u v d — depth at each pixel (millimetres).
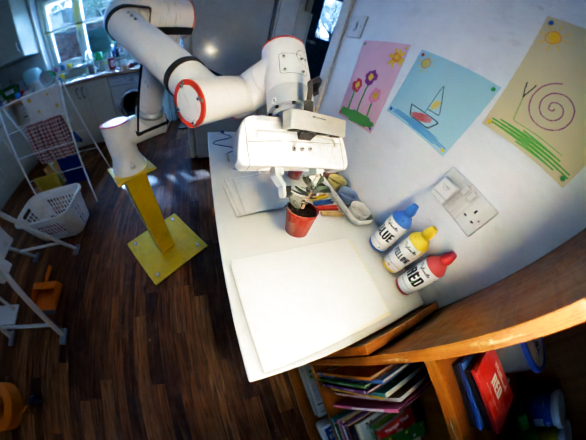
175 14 220
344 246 436
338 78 538
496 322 112
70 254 904
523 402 116
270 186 520
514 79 113
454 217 312
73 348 628
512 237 203
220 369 799
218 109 235
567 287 55
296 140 252
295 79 209
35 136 606
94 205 1174
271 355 271
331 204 536
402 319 367
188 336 856
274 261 374
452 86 227
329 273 383
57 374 517
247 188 495
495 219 231
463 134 250
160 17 205
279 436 652
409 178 412
